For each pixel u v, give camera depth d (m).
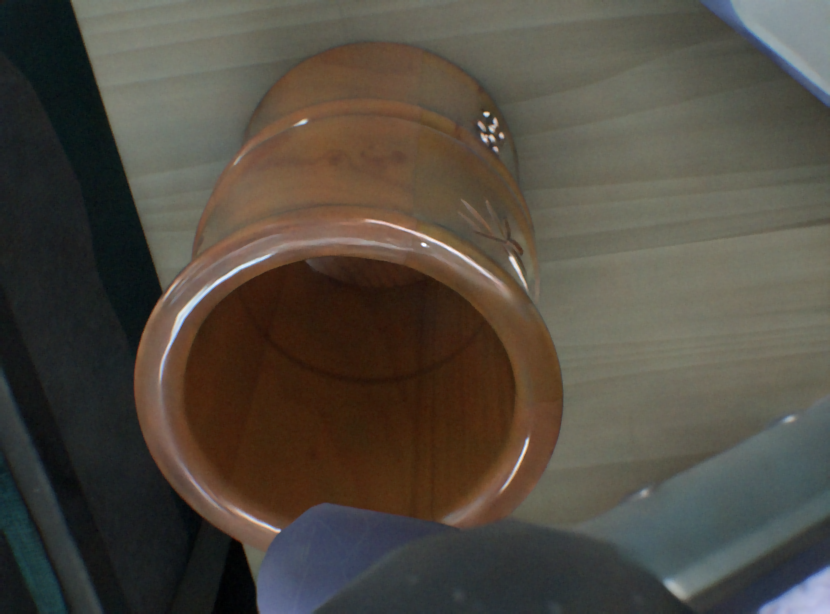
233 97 0.357
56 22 0.570
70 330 0.519
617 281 0.387
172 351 0.235
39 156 0.507
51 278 0.499
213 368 0.274
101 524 0.512
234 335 0.297
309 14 0.343
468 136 0.290
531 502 0.437
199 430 0.255
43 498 0.416
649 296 0.390
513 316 0.229
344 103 0.287
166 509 0.626
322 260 0.374
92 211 0.558
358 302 0.367
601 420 0.417
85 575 0.436
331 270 0.376
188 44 0.349
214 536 0.789
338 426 0.302
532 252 0.287
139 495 0.579
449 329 0.335
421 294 0.367
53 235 0.504
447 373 0.313
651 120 0.358
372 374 0.328
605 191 0.371
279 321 0.331
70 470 0.434
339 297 0.367
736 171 0.366
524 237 0.283
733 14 0.274
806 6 0.254
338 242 0.221
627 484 0.432
